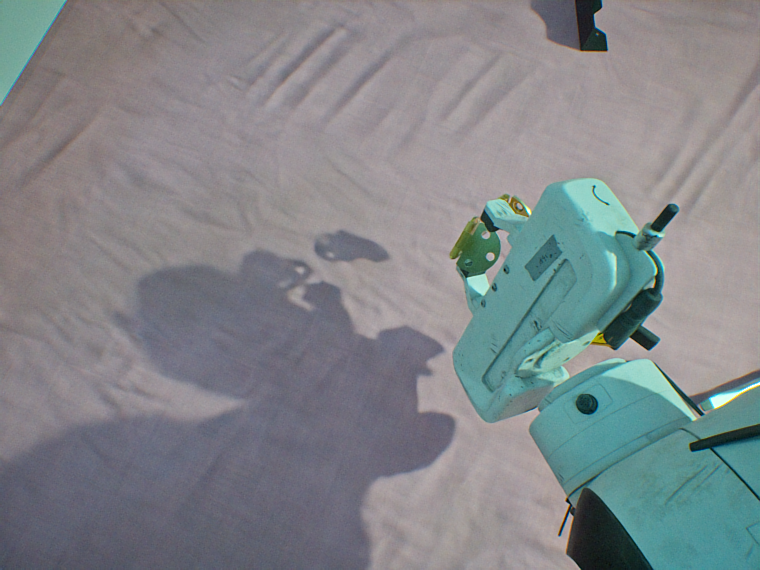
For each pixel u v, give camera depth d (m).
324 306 0.541
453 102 0.599
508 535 0.494
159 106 0.589
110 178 0.568
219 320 0.535
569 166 0.583
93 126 0.581
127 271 0.544
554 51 0.617
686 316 0.547
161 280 0.543
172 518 0.491
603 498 0.223
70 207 0.559
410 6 0.627
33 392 0.514
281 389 0.520
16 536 0.484
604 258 0.295
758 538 0.186
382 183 0.574
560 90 0.605
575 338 0.334
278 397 0.518
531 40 0.620
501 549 0.491
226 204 0.564
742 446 0.206
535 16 0.628
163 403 0.515
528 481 0.506
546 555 0.491
